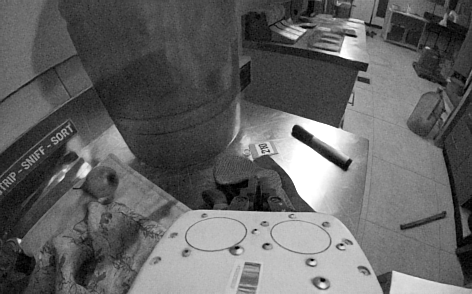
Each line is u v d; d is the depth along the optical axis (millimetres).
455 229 785
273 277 56
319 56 741
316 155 342
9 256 173
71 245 181
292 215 97
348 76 724
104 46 389
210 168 344
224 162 345
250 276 57
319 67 776
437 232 821
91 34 342
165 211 288
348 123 1635
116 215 273
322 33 946
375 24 4575
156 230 244
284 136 386
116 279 211
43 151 329
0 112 241
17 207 296
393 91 1997
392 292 215
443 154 1226
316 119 955
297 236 78
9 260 171
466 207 761
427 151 1287
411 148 1338
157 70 536
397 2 3116
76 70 355
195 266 64
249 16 820
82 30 322
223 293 51
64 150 375
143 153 386
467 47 1632
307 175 314
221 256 68
